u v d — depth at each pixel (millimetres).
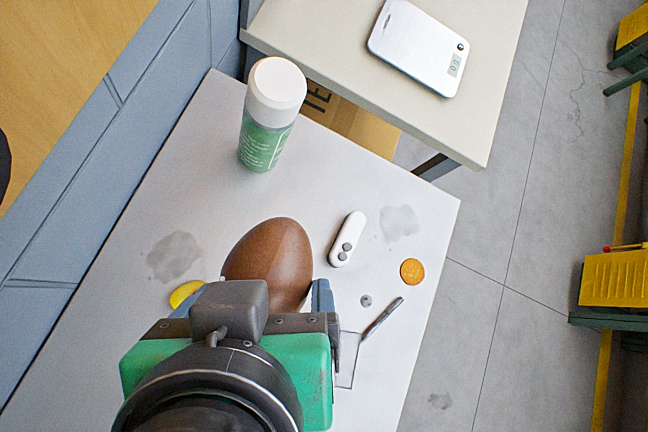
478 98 769
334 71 665
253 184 553
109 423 435
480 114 762
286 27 650
